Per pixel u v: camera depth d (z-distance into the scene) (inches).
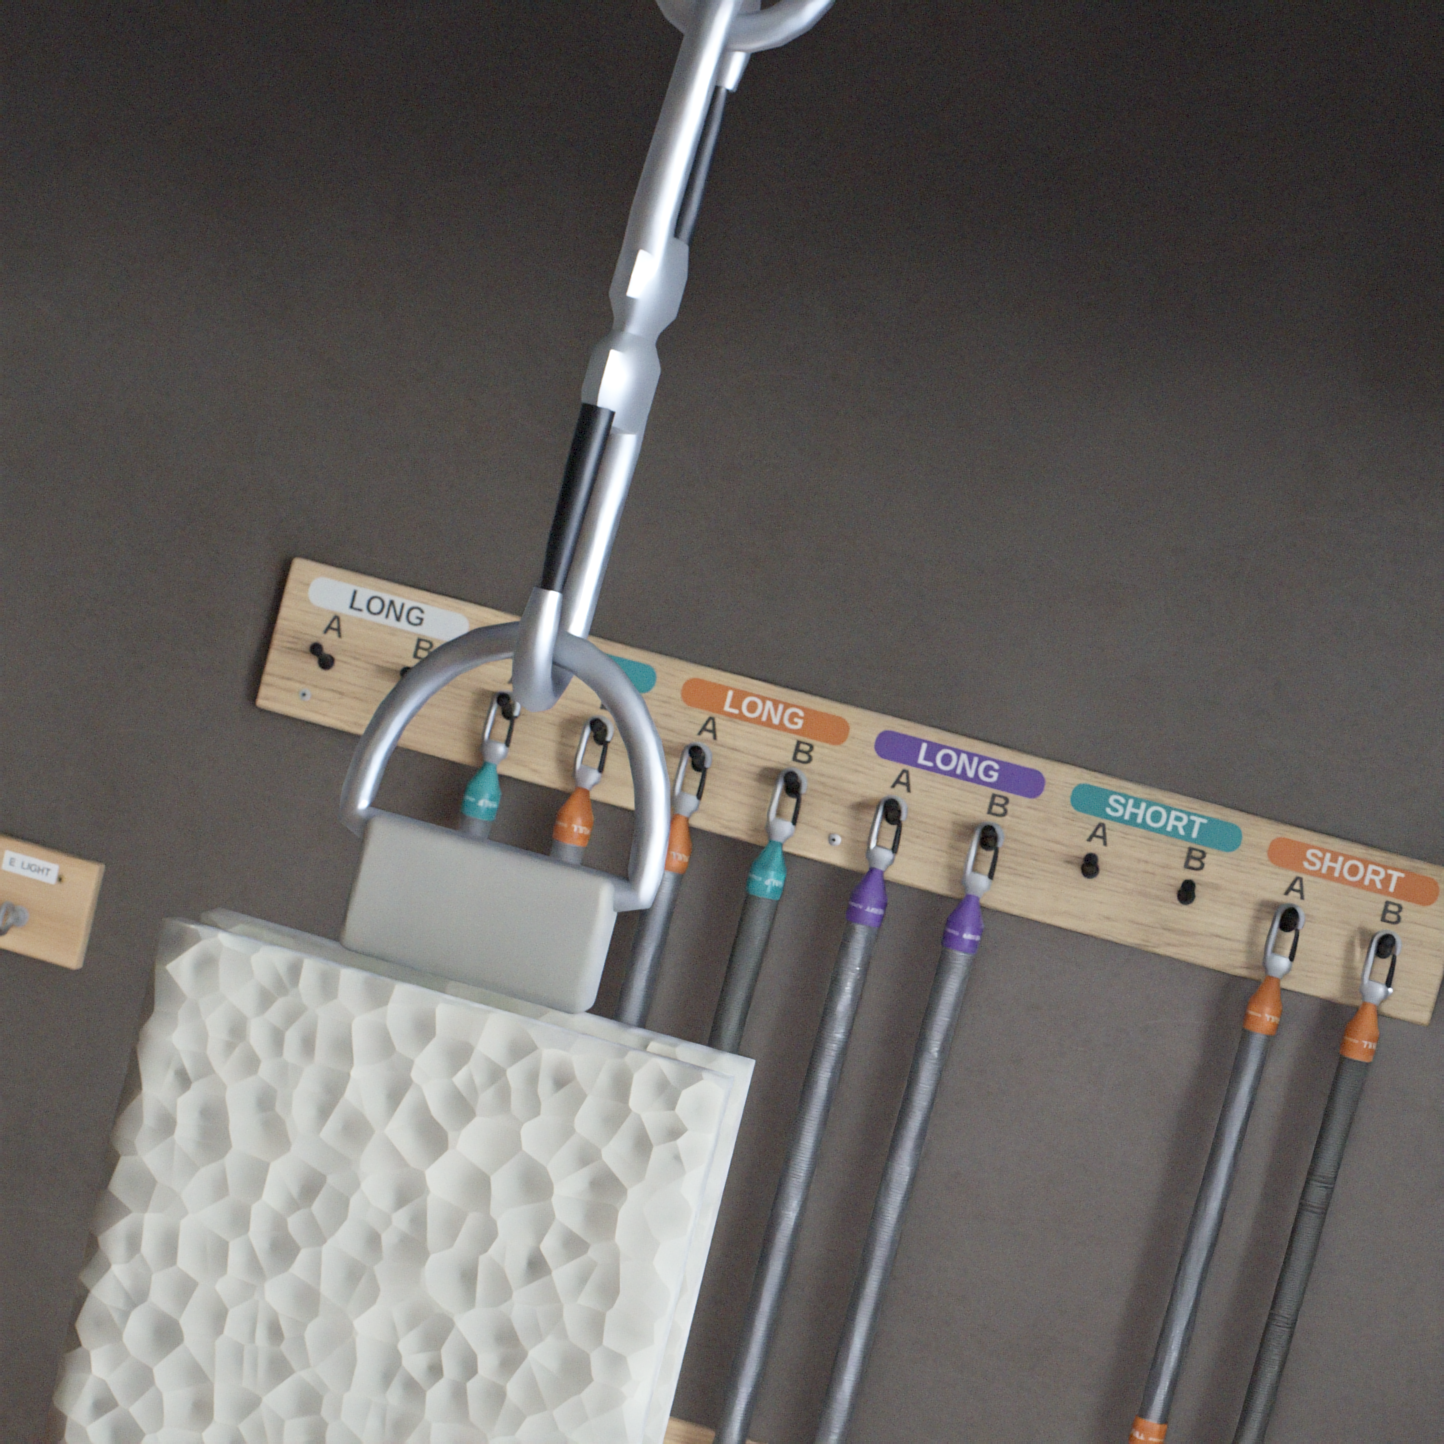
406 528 99.73
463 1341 17.42
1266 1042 99.29
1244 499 100.28
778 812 99.74
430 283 99.23
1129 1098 101.44
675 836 98.32
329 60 98.65
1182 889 98.62
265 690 99.11
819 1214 101.47
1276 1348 100.59
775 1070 101.14
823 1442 99.63
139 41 98.43
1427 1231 101.93
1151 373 99.95
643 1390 17.46
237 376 99.27
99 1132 100.78
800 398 99.76
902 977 101.04
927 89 99.19
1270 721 100.76
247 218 98.93
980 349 99.78
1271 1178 101.71
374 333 99.29
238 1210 17.36
